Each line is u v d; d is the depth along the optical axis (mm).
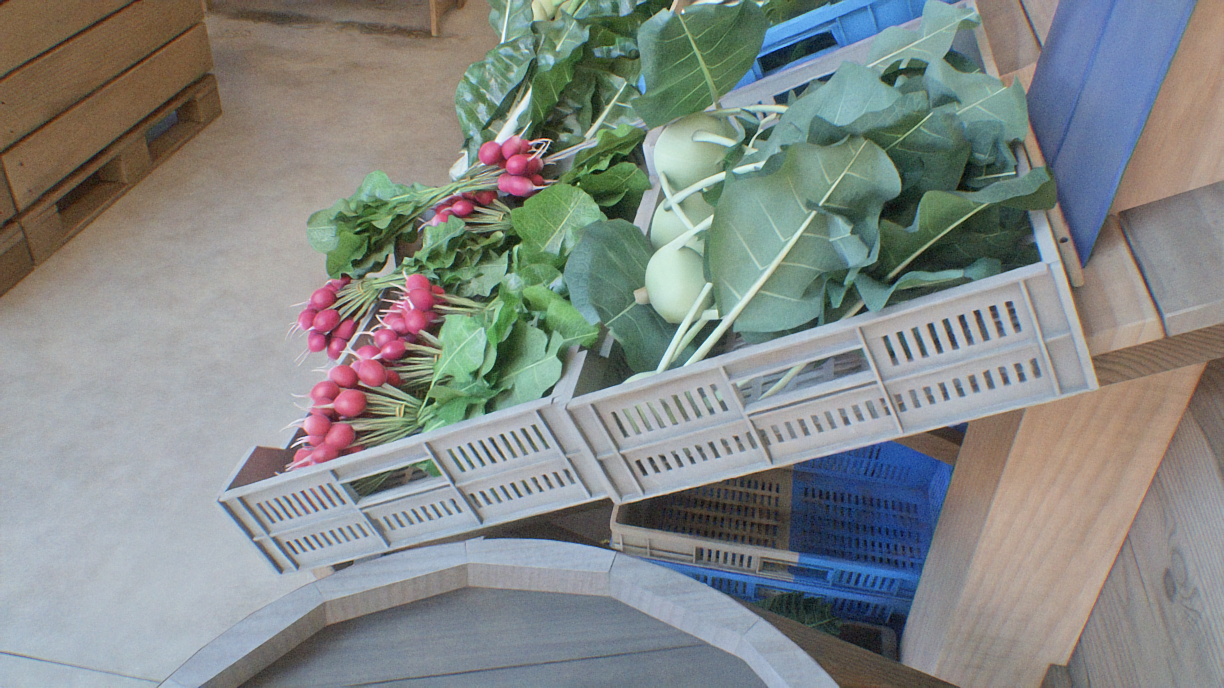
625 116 1459
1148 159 921
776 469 2030
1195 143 906
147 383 2543
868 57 1184
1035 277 732
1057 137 1033
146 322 2747
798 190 785
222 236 3116
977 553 1218
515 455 991
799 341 789
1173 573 1037
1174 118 897
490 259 1303
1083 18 1019
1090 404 1075
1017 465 1135
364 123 3797
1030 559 1208
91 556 2094
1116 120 878
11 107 2749
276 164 3507
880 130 770
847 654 1196
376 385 1077
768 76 1310
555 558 879
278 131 3714
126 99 3234
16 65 2746
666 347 965
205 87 3684
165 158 3490
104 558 2091
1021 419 1104
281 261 3017
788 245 804
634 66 1522
